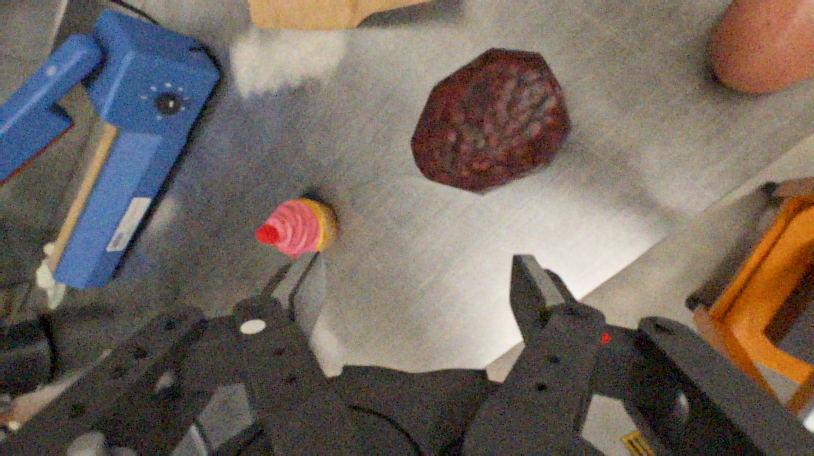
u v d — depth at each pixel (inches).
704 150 10.87
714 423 2.95
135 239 25.79
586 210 12.40
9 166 18.44
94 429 2.82
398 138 15.65
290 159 18.60
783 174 36.44
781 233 30.56
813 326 26.67
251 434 2.75
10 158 18.19
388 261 16.15
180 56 19.02
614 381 3.96
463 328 14.65
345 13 16.50
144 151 21.31
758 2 8.55
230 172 20.78
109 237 24.30
